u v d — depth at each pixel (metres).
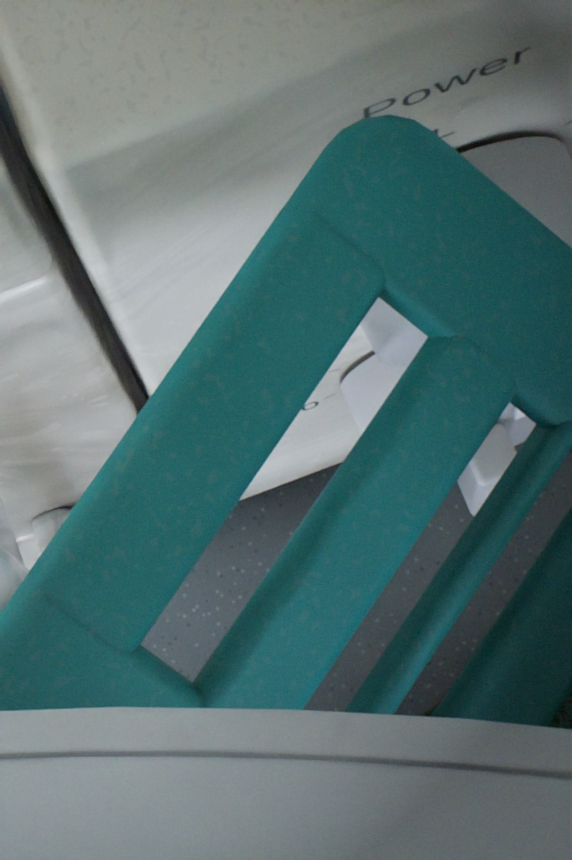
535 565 0.277
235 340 0.261
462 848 0.100
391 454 0.267
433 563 0.525
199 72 0.280
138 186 0.298
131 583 0.259
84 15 0.285
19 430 0.394
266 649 0.264
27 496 0.444
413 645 0.270
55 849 0.102
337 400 0.456
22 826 0.103
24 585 0.258
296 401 0.263
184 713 0.113
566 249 0.272
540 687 0.274
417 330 0.330
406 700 0.519
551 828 0.101
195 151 0.293
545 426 0.275
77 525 0.258
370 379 0.427
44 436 0.404
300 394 0.263
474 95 0.309
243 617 0.266
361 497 0.266
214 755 0.107
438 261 0.267
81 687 0.258
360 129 0.265
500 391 0.270
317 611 0.265
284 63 0.279
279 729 0.109
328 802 0.102
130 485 0.258
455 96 0.307
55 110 0.282
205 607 0.532
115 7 0.284
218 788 0.104
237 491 0.262
